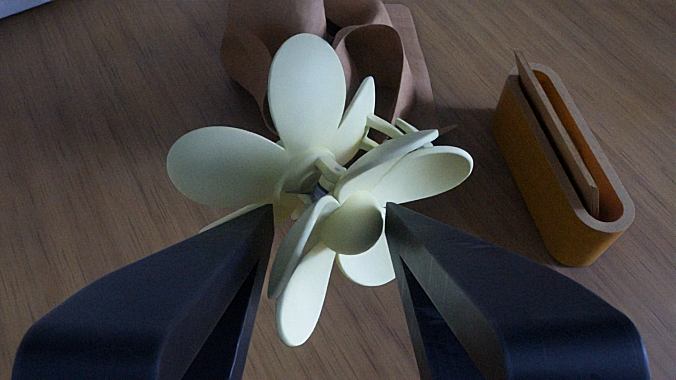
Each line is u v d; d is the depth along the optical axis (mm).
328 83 144
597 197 253
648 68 370
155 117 355
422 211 315
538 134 289
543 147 285
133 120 354
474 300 82
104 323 75
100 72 377
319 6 323
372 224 143
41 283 296
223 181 141
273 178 149
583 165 251
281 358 273
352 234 141
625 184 322
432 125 346
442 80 367
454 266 96
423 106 349
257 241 127
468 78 368
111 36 395
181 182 140
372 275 178
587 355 71
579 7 402
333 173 149
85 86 370
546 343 71
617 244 302
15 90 370
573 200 268
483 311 78
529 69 282
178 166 137
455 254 102
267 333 280
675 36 385
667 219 310
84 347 71
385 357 273
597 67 371
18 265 302
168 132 349
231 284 105
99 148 343
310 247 146
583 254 281
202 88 368
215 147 135
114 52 387
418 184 165
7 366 273
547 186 287
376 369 270
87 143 345
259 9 329
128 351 71
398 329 280
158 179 330
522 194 318
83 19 405
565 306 78
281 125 140
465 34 390
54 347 71
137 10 409
